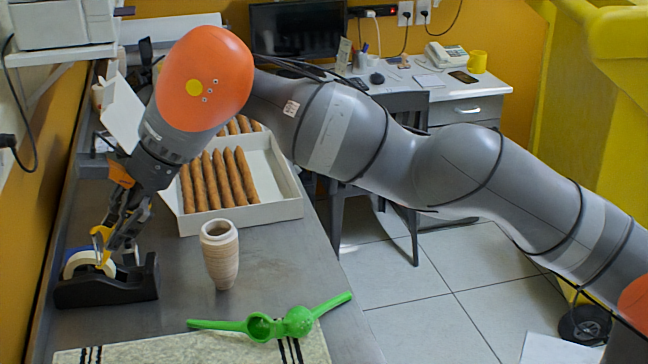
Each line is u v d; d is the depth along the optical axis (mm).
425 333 2333
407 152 893
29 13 1099
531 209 807
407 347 2270
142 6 2547
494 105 2641
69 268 1175
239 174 1674
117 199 914
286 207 1449
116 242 890
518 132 3425
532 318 2395
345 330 1138
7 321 1012
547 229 827
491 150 786
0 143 1051
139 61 2460
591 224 835
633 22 1618
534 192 802
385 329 2356
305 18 2581
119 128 1310
